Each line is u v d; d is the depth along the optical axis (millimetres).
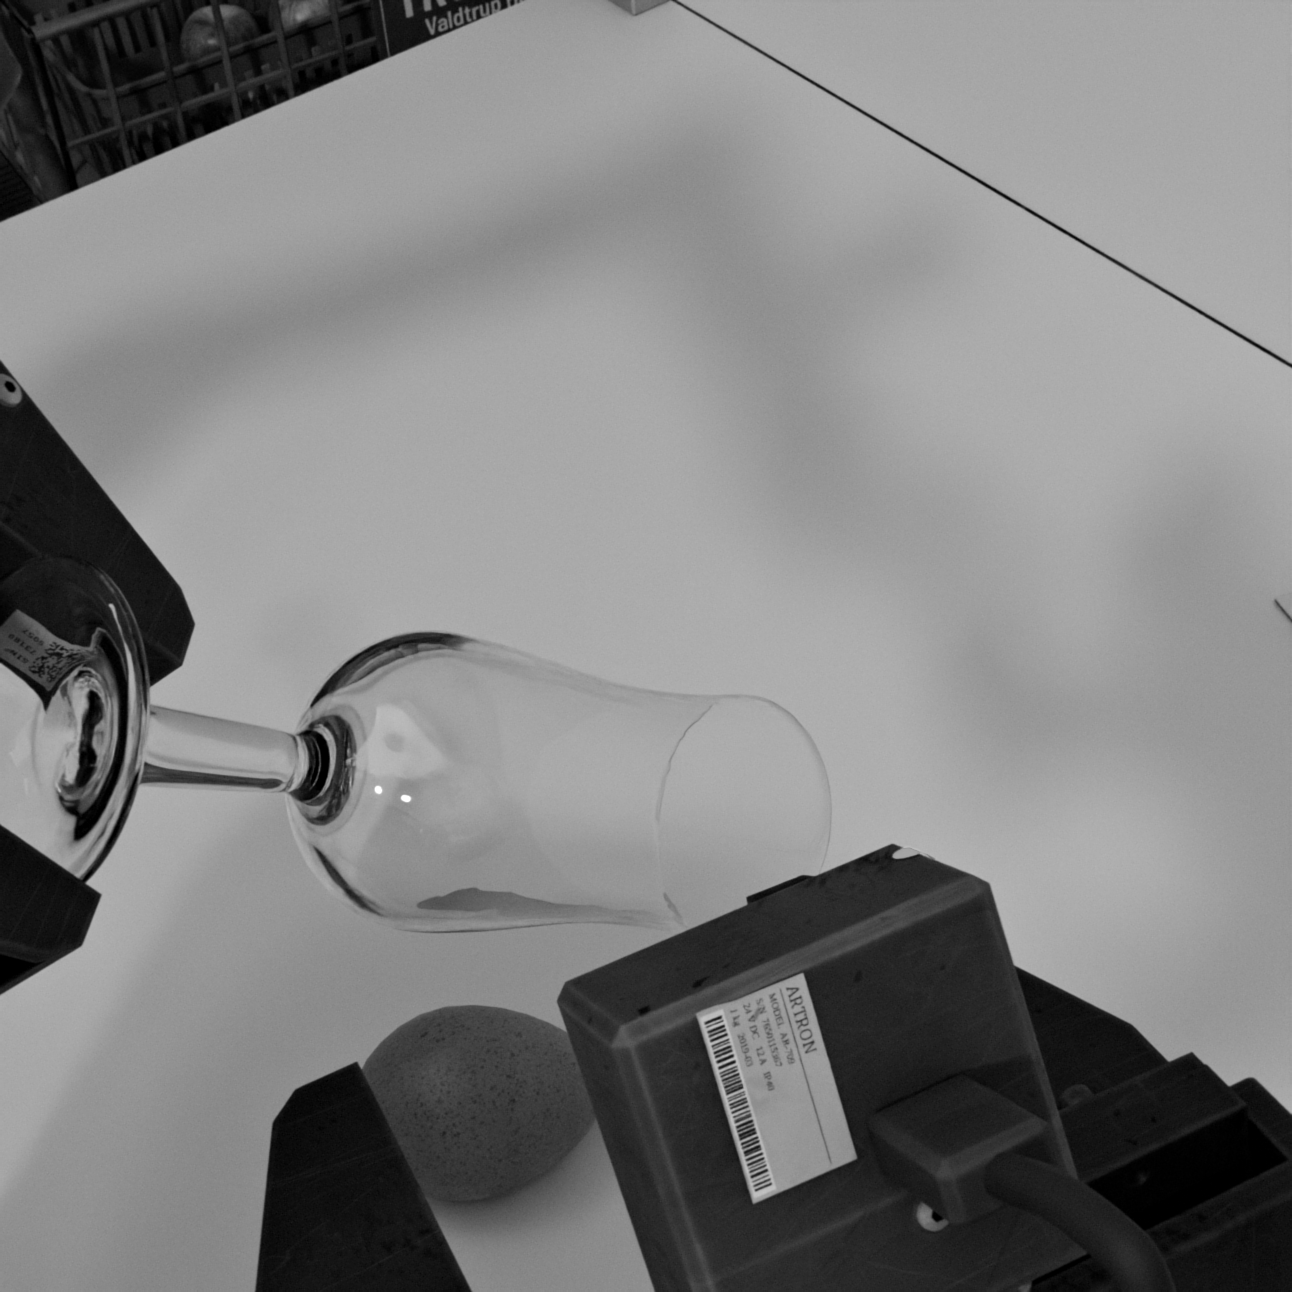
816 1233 225
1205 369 1008
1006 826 824
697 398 1016
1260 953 777
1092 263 1071
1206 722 855
